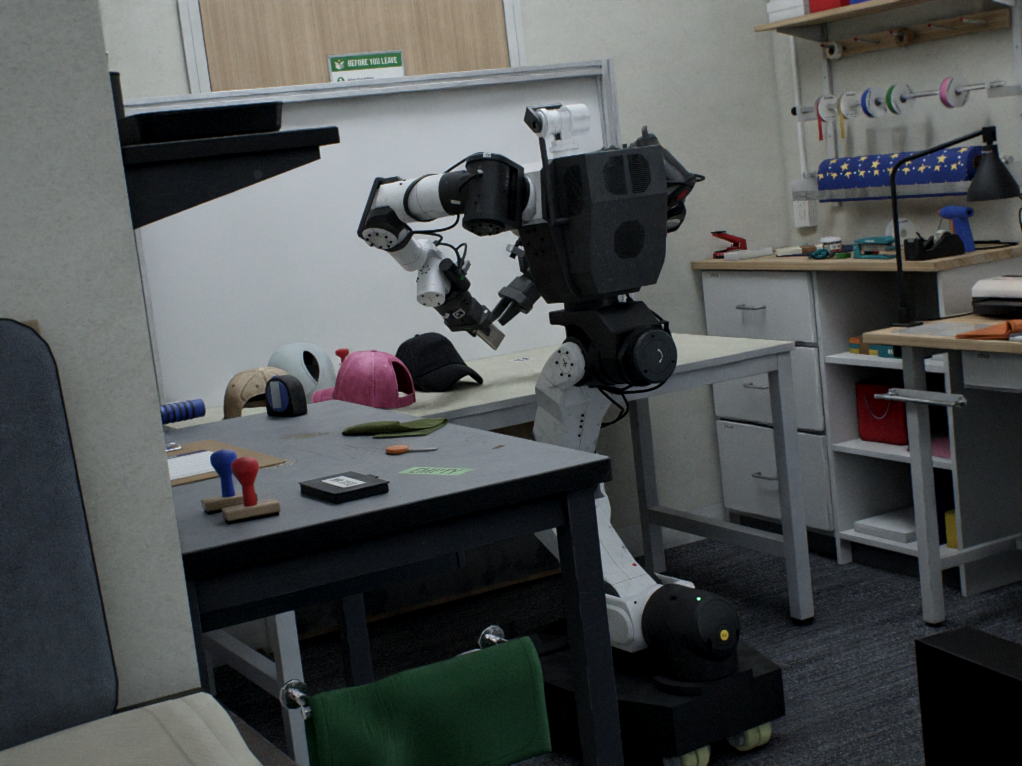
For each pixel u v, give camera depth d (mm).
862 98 4507
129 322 1469
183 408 2577
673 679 3207
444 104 4248
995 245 4240
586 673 1974
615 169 3294
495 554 4682
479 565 4658
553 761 3343
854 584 4367
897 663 3699
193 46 4139
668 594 3249
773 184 5093
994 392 4135
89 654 1376
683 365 3793
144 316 1475
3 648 1340
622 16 4775
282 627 3340
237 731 1301
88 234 1445
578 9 4700
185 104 3868
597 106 4486
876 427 4472
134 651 1493
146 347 1478
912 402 3750
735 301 4785
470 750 1812
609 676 1988
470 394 3697
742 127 5018
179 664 1515
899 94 4408
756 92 5035
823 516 4584
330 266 4118
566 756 3362
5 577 1348
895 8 4501
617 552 3469
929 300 4586
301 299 4084
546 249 3253
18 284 1418
